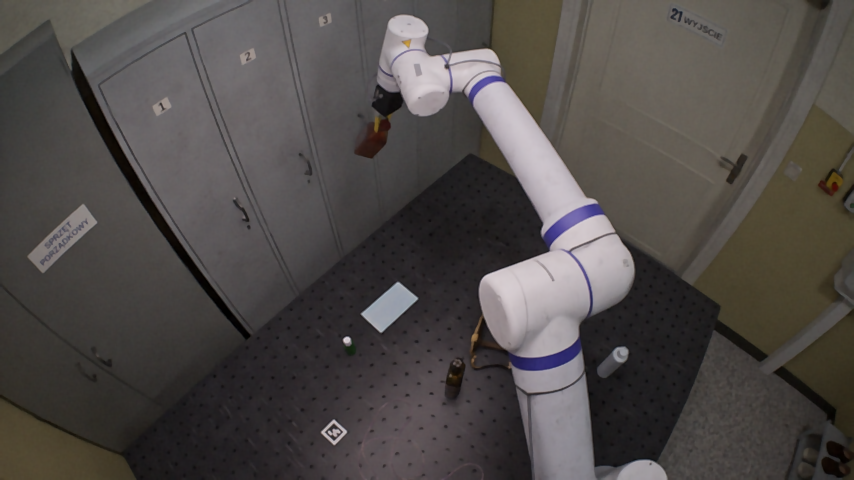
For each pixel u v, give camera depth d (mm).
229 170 1219
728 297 1912
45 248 766
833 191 1074
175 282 1242
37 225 723
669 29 1450
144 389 1308
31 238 717
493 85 853
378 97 1063
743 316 1882
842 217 1111
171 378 1419
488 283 635
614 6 1573
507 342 621
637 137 1950
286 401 1144
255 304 1661
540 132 797
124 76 772
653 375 1150
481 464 1021
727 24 1219
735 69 1319
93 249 914
